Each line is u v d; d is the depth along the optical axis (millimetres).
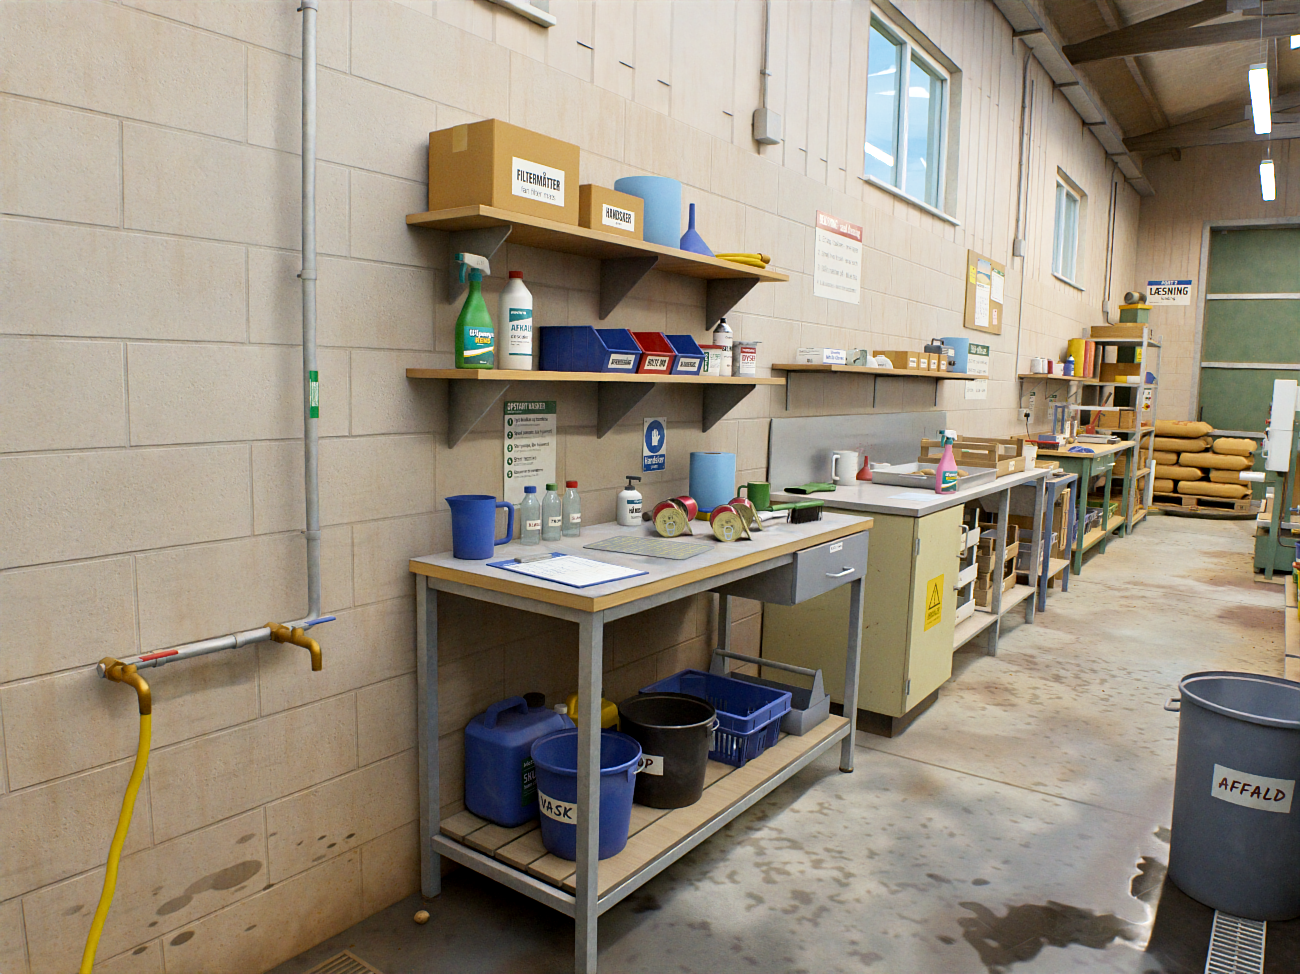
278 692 1968
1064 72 6692
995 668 4356
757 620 3746
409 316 2163
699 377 2755
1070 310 8158
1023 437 7043
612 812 2145
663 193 2572
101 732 1663
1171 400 11076
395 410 2157
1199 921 2249
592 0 2582
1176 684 4141
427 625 2211
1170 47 6699
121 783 1701
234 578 1860
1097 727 3600
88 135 1544
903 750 3355
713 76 3112
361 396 2075
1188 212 10772
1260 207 10315
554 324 2580
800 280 3773
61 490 1570
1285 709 2466
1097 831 2737
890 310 4606
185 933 1828
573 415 2685
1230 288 10855
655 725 2378
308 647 1812
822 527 2839
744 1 3228
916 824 2781
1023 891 2402
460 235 2212
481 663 2471
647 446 2995
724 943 2165
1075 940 2178
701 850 2606
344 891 2159
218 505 1817
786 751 2837
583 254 2603
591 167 2643
